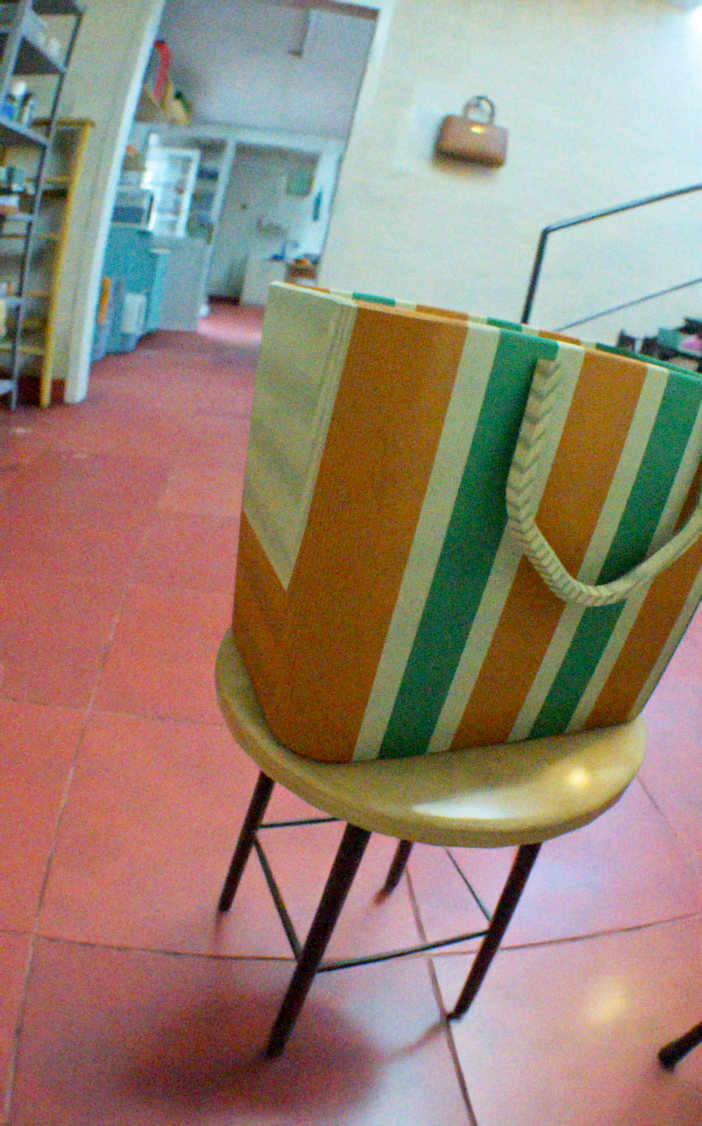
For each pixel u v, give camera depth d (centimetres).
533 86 236.1
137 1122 40.8
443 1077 51.6
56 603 125.9
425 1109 47.6
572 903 78.2
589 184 260.1
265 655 37.5
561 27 222.1
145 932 63.9
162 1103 43.6
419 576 31.1
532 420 27.7
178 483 201.8
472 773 37.2
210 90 547.7
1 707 93.9
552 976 66.1
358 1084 49.9
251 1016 56.3
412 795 34.7
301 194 895.7
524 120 243.7
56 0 162.1
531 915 75.7
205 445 243.9
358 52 399.0
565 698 39.7
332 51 403.1
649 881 82.8
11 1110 37.7
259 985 60.5
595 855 87.5
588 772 38.6
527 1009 61.1
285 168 923.7
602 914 76.4
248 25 356.6
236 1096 46.3
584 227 269.4
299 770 35.5
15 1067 42.5
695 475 34.2
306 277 416.6
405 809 33.8
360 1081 50.3
